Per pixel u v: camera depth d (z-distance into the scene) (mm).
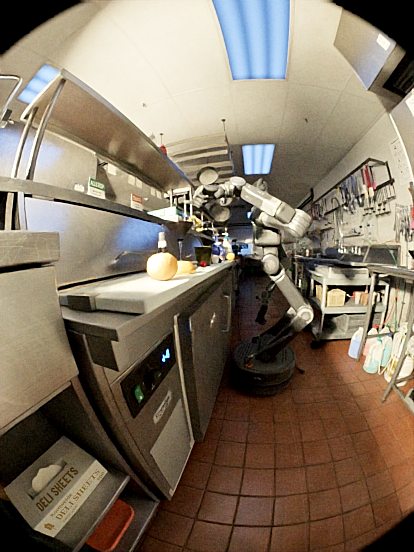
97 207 507
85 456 229
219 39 452
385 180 1164
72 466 186
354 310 1387
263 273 8581
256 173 3195
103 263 446
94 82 676
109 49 374
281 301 3497
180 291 330
